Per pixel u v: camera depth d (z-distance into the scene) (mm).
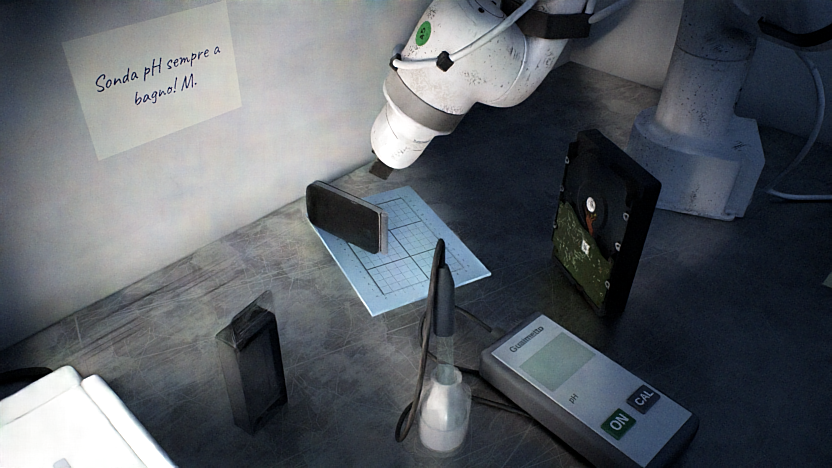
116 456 323
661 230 727
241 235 706
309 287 641
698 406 535
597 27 1050
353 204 659
